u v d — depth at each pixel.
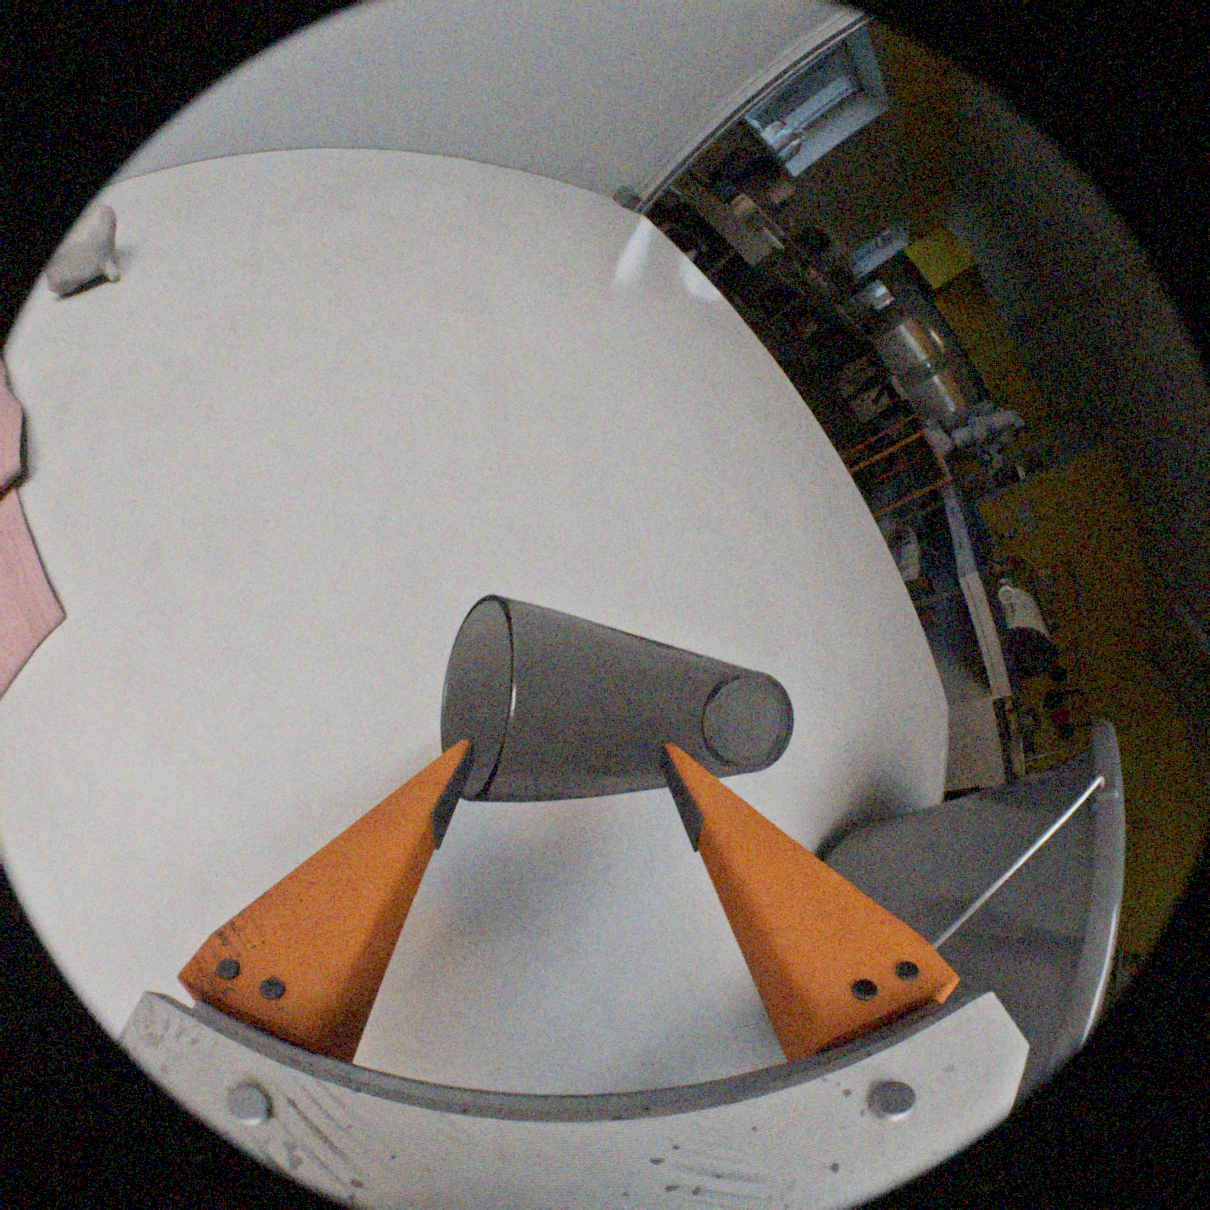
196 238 0.133
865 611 0.507
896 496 2.845
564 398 0.288
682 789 0.119
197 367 0.137
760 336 2.422
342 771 0.144
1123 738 1.651
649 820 0.220
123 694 0.094
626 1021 0.165
